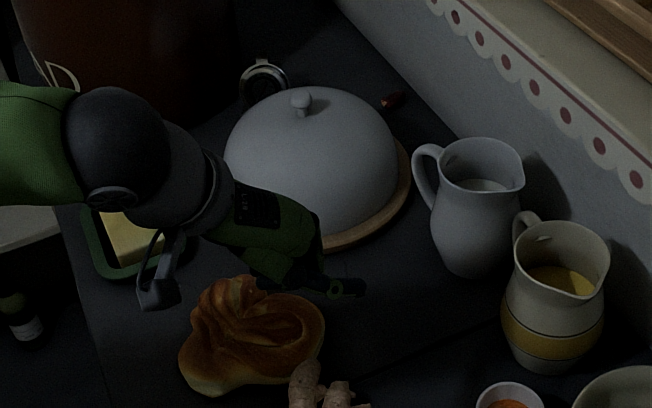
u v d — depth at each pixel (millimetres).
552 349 755
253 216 611
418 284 906
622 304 837
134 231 958
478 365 823
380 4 1164
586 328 745
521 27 491
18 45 1360
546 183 899
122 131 493
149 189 518
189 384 829
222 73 1142
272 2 1372
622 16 439
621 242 799
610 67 455
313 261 665
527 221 785
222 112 1167
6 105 472
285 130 946
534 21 495
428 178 1026
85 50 1022
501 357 827
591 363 811
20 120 473
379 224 956
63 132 496
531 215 789
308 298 908
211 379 810
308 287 662
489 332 851
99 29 1001
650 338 809
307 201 920
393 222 978
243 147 956
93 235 982
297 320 830
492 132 978
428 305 884
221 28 1105
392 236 962
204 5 1057
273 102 992
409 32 1103
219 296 874
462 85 1009
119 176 495
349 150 930
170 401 829
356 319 880
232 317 845
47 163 479
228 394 828
